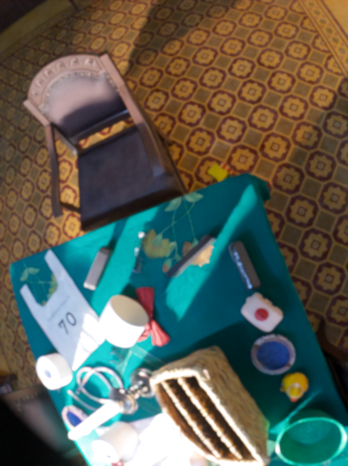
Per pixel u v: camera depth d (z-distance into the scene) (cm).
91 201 127.7
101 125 129.6
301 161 182.1
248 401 76.6
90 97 111.1
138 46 208.7
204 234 96.9
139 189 129.3
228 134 187.2
